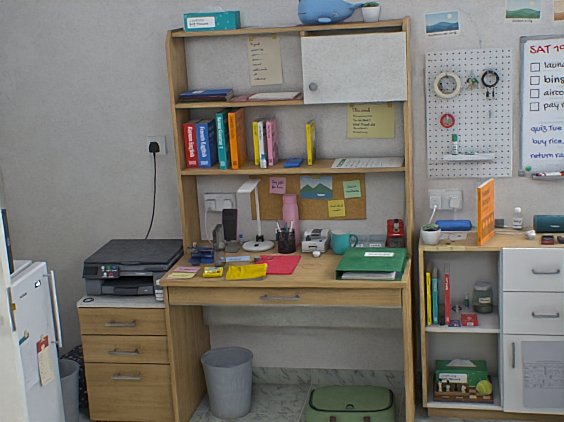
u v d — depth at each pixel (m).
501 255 3.885
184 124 4.173
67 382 4.180
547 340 3.920
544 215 4.024
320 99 3.921
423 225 4.242
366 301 3.779
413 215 4.199
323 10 3.901
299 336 4.504
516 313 3.915
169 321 3.974
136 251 4.251
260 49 4.163
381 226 4.282
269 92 4.206
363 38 3.821
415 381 4.269
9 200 4.619
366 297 3.775
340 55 3.857
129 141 4.416
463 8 3.967
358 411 4.001
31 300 3.812
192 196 4.324
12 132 4.521
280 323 4.399
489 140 4.065
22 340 3.732
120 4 4.253
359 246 4.163
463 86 4.027
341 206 4.274
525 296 3.889
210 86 4.253
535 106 4.004
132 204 4.497
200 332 4.423
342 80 3.882
